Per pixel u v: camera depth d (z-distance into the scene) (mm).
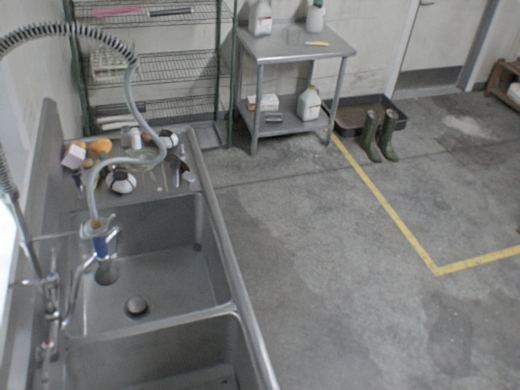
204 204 1766
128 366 1367
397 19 3771
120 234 1341
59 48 2586
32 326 1060
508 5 4048
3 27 1328
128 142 2015
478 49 4263
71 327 1366
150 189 1796
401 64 4061
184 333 1351
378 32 3790
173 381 1463
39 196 1407
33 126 1611
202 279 1810
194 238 1939
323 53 3007
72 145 1863
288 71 3747
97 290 1738
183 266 1859
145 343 1322
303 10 3457
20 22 1582
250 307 1357
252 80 3692
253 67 3621
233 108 3800
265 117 3406
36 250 1239
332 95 4045
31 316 1074
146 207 1756
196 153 1980
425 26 4033
